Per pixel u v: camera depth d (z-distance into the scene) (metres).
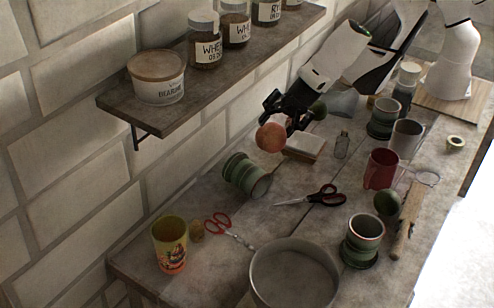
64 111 0.847
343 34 1.117
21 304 0.952
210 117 1.298
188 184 1.341
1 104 0.731
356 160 1.438
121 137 1.010
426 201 1.317
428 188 1.357
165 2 0.953
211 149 1.369
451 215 2.443
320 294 1.077
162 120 0.829
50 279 0.992
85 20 0.804
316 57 1.157
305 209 1.278
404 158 1.438
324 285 1.095
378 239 1.075
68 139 0.878
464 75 1.639
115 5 0.847
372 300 1.075
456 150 1.488
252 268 1.097
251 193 1.250
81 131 0.898
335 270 1.079
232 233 1.200
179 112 0.849
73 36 0.798
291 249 1.162
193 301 1.057
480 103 1.677
